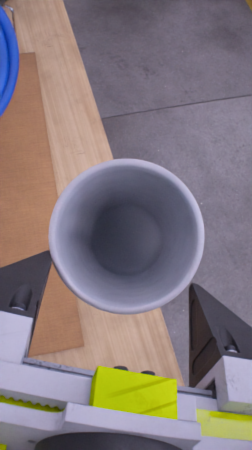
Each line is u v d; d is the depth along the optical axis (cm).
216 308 19.5
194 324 19.8
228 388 14.3
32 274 17.7
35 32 65.6
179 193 20.1
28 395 12.2
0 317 14.1
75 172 58.9
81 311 53.0
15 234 54.2
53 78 63.3
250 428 14.1
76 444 11.1
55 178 58.1
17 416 11.6
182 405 13.2
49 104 61.7
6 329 13.8
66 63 64.6
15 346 13.4
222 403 14.3
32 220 55.2
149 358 52.6
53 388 12.5
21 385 12.3
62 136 60.3
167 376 52.2
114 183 22.7
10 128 58.9
